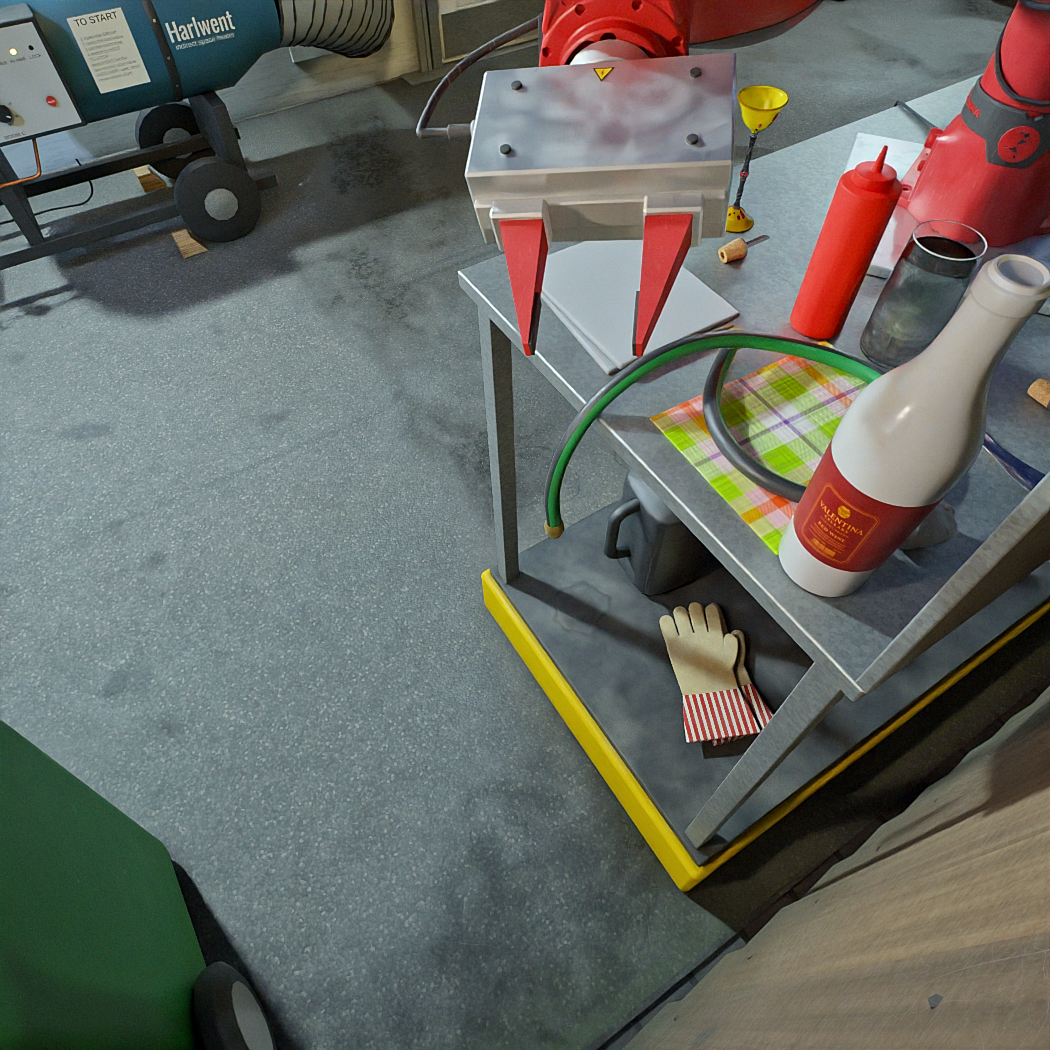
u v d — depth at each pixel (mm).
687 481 640
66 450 1764
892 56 3079
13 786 776
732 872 1197
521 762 1307
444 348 1980
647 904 1169
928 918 403
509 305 789
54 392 1886
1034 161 758
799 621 557
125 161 2339
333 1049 1059
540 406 1845
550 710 1364
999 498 627
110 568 1560
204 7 1865
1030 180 777
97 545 1596
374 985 1106
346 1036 1068
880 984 339
